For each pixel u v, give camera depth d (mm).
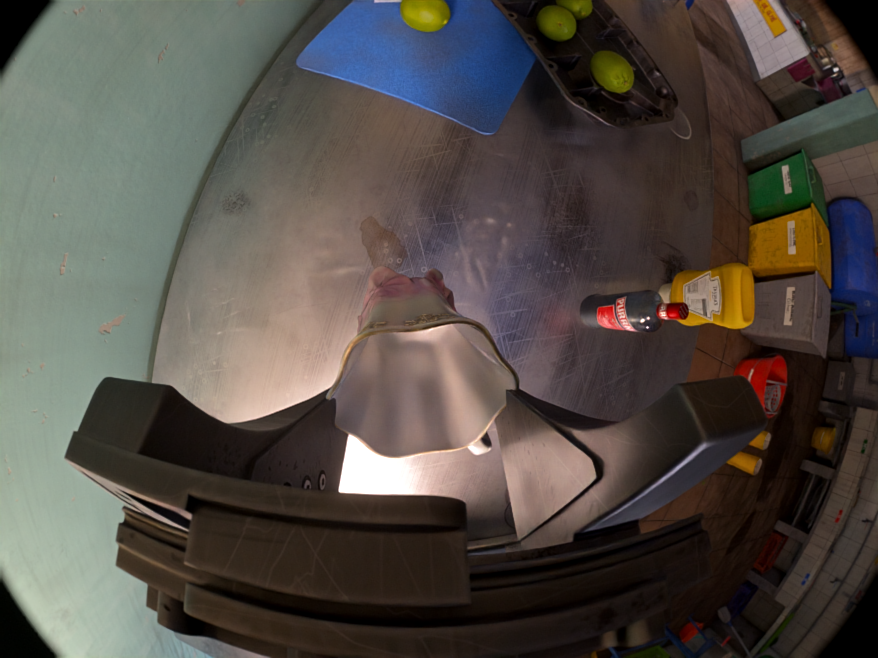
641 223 400
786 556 1464
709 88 1358
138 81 157
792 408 1532
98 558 192
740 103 1412
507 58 367
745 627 1291
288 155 343
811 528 1273
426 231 365
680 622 1498
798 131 850
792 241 1029
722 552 1488
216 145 341
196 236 331
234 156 333
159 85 188
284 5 286
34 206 102
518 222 377
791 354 1499
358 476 363
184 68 206
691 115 416
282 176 343
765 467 1501
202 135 302
